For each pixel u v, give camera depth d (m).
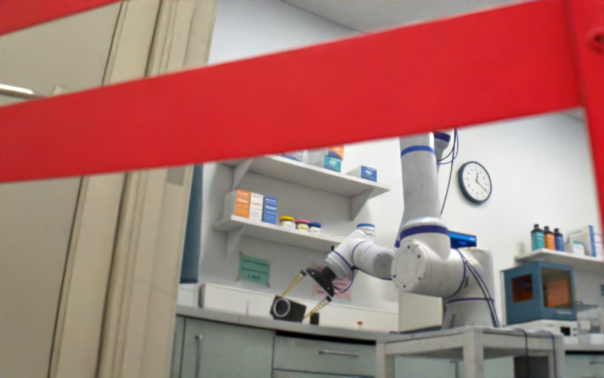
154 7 1.268
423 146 2.146
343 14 3.600
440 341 1.748
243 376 1.898
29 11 0.319
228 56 3.159
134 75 1.177
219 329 1.931
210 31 1.276
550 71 0.211
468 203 3.641
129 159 0.265
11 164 0.292
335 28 3.655
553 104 0.207
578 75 0.203
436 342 1.757
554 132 4.416
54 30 1.133
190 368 1.817
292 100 0.244
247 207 2.676
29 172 0.286
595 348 2.829
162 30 1.213
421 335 1.808
